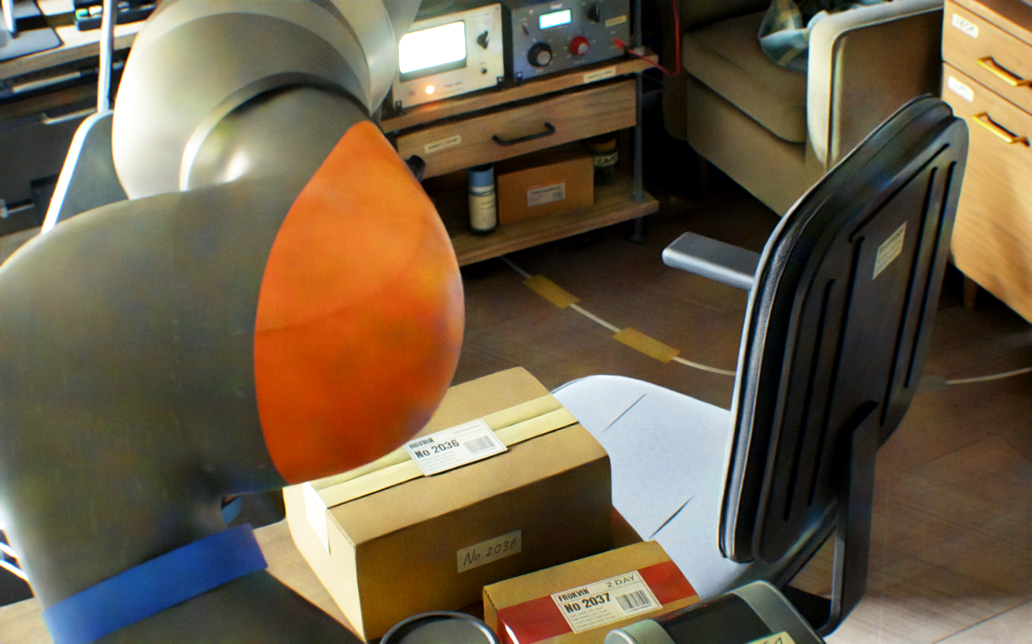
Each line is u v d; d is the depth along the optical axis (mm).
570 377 3396
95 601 760
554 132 3496
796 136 3415
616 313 3573
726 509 1944
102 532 765
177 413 762
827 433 1979
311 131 849
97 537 764
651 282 3665
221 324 755
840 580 2145
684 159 4098
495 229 3649
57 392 765
